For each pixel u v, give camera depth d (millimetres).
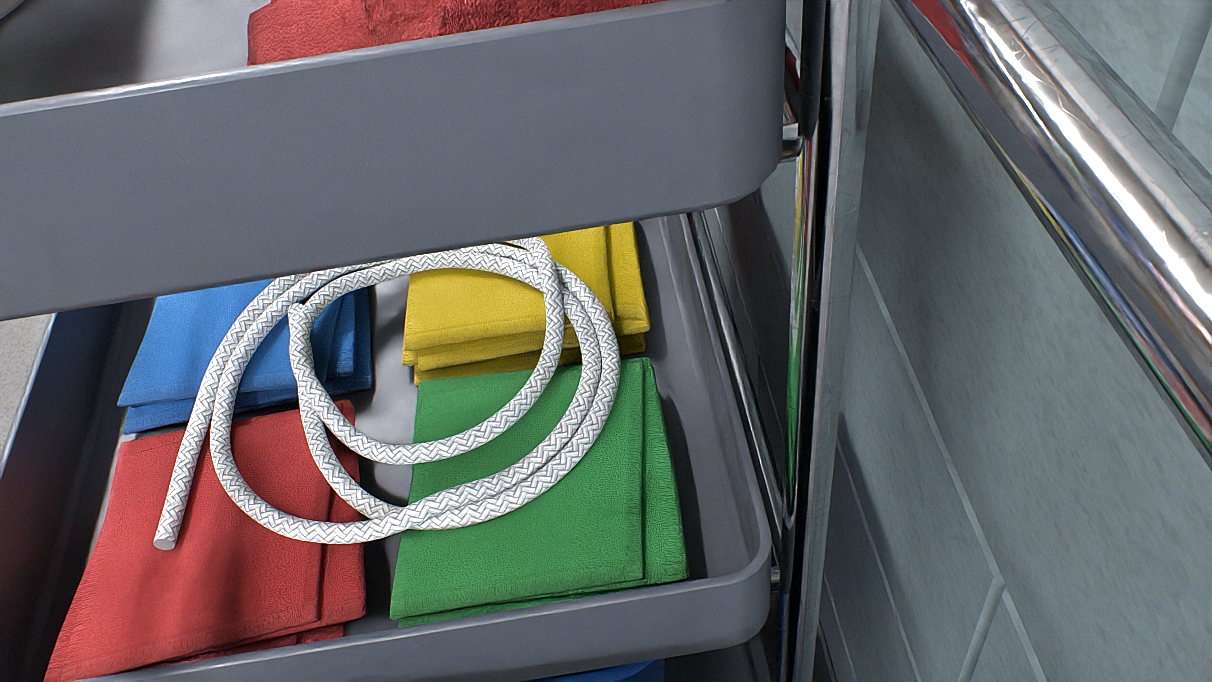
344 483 564
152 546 562
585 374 598
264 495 576
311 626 522
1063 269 363
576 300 639
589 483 557
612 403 585
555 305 629
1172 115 288
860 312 653
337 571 541
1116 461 347
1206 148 270
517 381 617
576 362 652
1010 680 485
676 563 525
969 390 477
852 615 831
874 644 766
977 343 458
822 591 951
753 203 990
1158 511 324
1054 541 408
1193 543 307
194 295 695
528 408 594
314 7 347
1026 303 399
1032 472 419
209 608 531
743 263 1116
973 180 432
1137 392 326
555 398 603
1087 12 319
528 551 535
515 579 526
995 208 414
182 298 695
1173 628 327
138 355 665
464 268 686
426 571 536
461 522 543
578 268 671
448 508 540
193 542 560
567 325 642
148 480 596
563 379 613
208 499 580
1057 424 388
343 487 564
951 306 484
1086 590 386
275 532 557
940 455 536
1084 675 400
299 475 583
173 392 639
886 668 739
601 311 631
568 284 648
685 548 533
